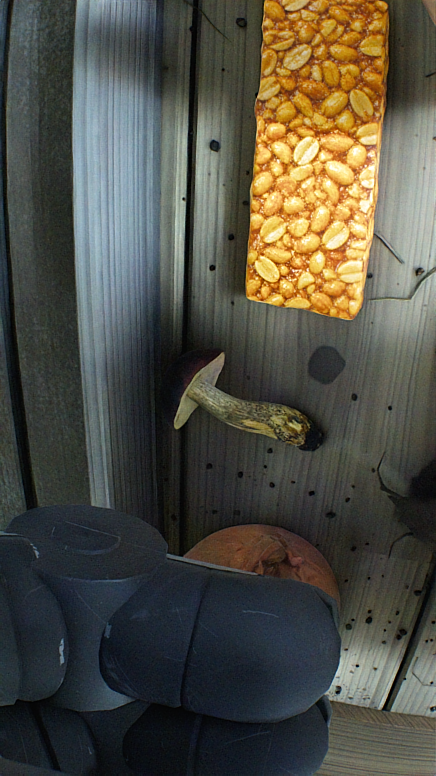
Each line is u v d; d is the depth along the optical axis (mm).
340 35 192
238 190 242
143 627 85
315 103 206
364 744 304
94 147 201
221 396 257
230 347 270
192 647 84
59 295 276
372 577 292
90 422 245
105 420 243
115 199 219
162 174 249
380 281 238
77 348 284
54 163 252
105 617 86
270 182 222
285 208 224
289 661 83
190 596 88
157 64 226
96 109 195
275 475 287
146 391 273
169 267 265
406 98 207
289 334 259
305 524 292
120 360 245
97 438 247
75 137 201
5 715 93
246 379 273
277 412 260
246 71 222
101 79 192
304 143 213
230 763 96
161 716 101
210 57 224
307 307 237
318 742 100
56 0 221
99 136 200
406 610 293
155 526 310
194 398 259
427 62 198
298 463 281
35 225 266
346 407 263
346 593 301
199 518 311
